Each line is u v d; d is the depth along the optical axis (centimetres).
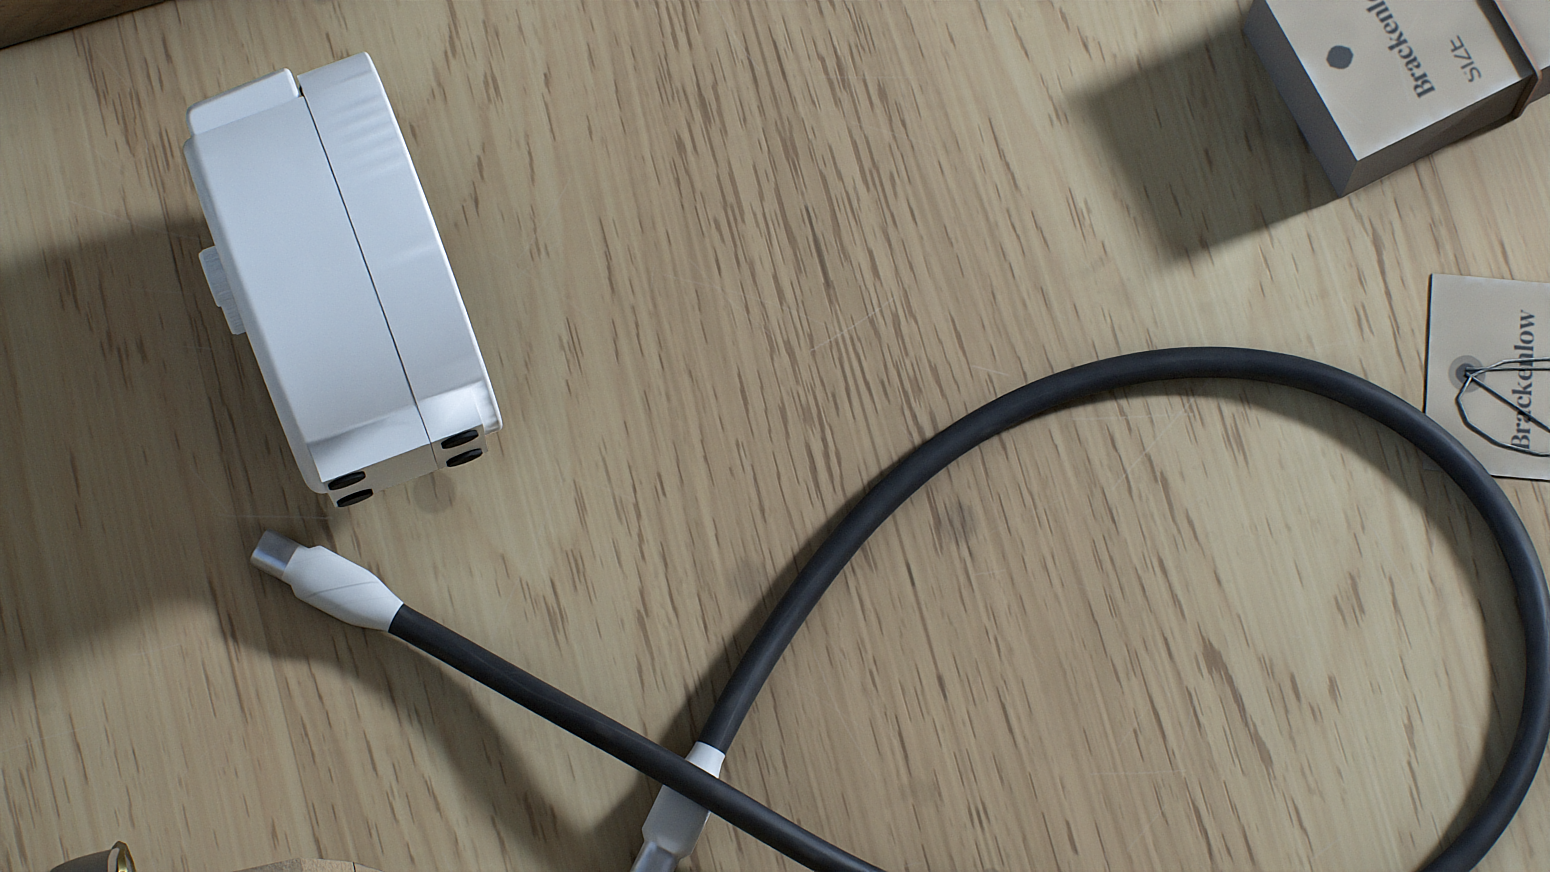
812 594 87.8
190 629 88.3
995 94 91.4
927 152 91.0
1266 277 90.3
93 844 87.1
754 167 90.9
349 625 88.3
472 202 90.7
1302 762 87.6
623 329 90.0
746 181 90.8
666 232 90.6
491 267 90.3
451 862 87.1
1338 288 90.2
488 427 85.1
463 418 83.4
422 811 87.3
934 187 90.8
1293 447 89.3
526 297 90.2
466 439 84.0
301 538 88.8
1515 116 91.1
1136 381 89.2
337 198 81.9
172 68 91.5
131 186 90.8
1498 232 90.6
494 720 87.8
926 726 87.8
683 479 89.2
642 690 88.0
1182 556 88.7
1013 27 91.8
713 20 91.8
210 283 83.5
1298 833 87.2
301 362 81.9
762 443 89.4
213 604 88.5
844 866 85.8
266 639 88.3
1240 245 90.5
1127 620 88.4
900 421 89.5
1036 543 88.8
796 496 89.1
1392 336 90.0
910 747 87.7
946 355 89.9
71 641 88.2
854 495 89.1
